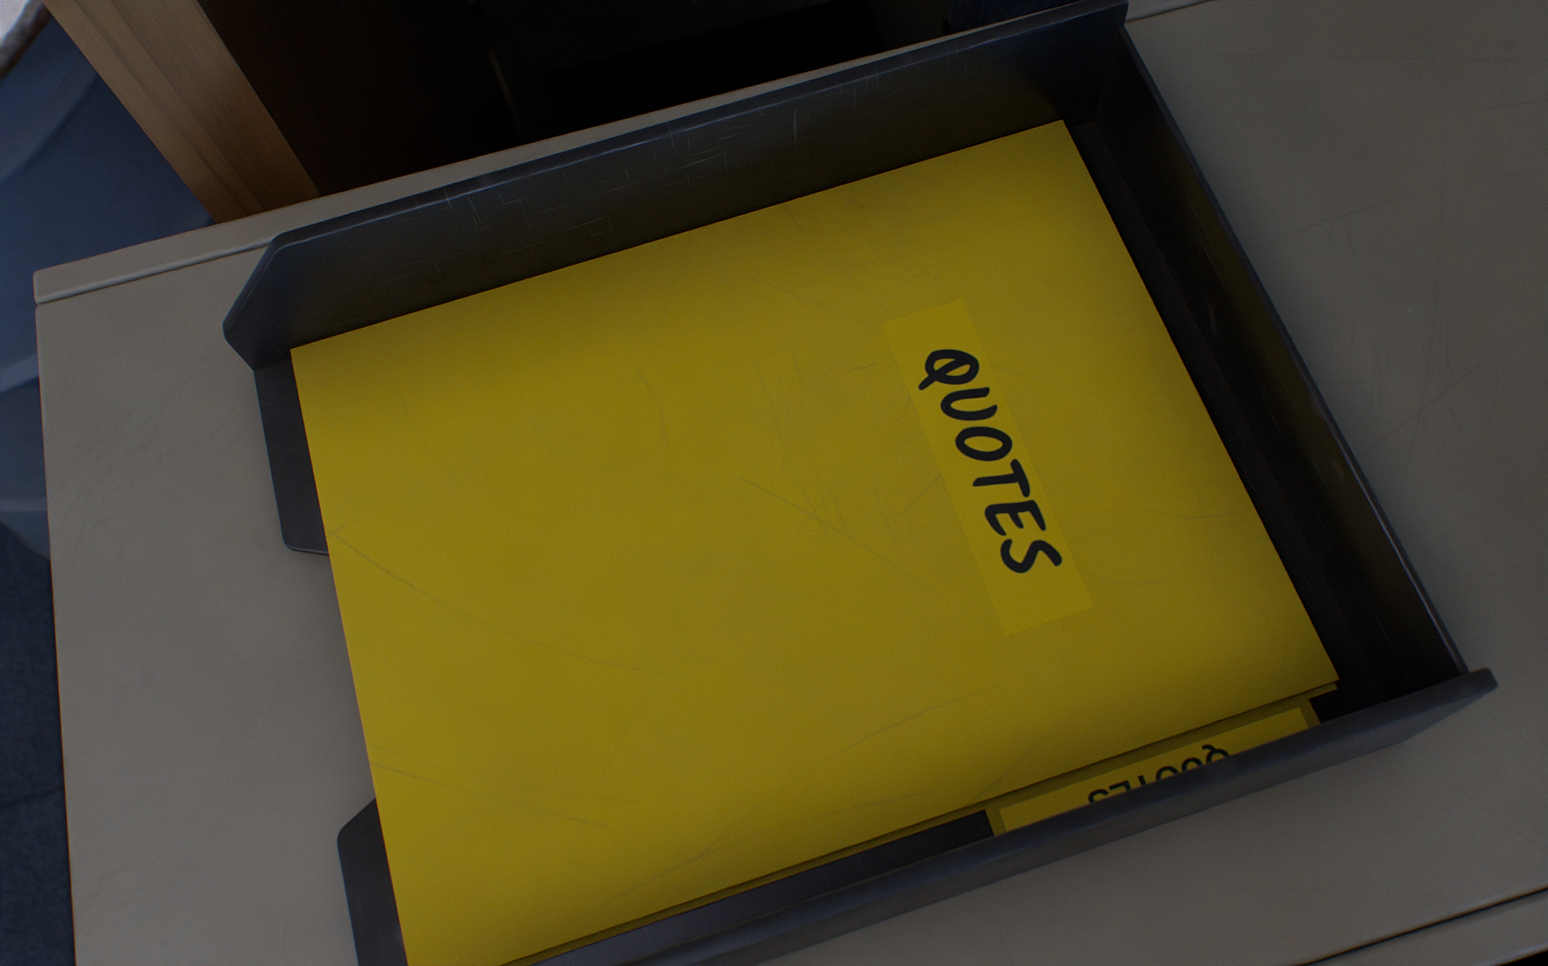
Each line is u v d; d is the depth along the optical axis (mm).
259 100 504
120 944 417
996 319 473
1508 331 478
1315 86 523
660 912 404
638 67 2116
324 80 642
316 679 447
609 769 417
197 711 445
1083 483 447
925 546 441
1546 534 448
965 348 469
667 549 445
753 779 414
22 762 1791
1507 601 440
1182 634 426
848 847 409
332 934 415
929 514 445
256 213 558
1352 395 471
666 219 483
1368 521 398
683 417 463
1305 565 441
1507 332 478
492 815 413
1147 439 452
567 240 476
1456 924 402
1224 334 457
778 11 2100
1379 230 497
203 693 447
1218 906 407
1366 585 412
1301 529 445
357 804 431
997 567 437
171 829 430
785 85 535
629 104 2172
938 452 454
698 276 485
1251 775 362
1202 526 439
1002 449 453
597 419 464
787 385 466
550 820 412
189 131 507
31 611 1875
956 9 1010
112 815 433
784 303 479
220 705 445
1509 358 474
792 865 403
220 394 491
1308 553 442
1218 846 414
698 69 2158
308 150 561
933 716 419
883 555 440
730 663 428
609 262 489
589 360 474
